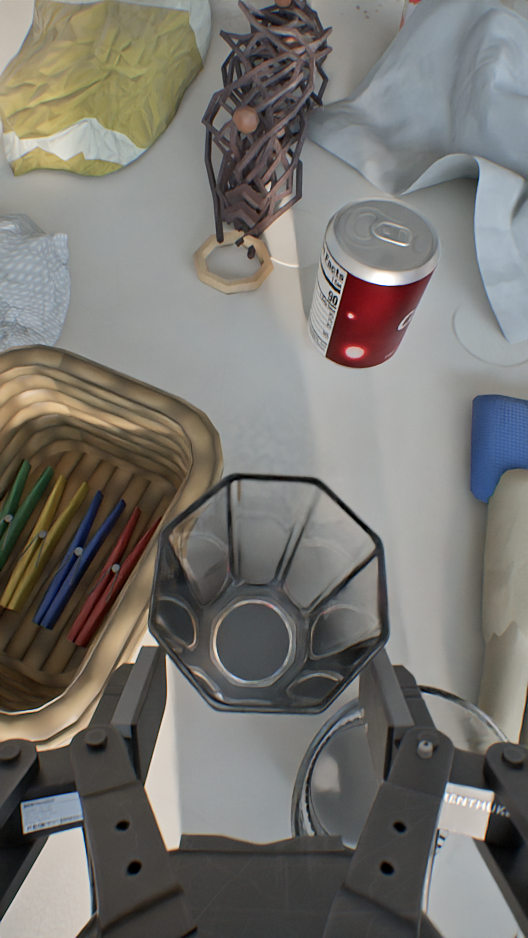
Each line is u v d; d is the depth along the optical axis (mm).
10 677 247
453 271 409
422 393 357
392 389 357
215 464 247
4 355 265
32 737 192
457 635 289
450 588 300
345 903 76
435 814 94
